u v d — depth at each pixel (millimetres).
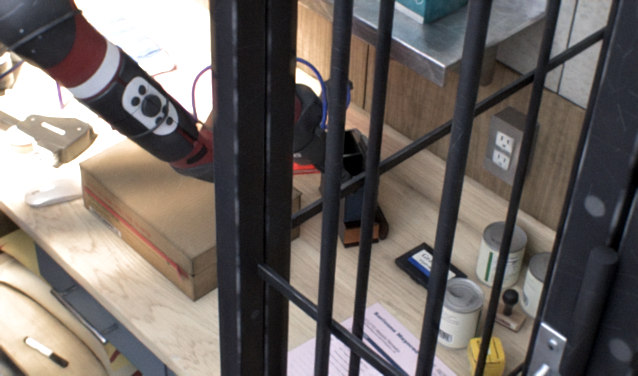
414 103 2019
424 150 2037
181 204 1874
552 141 1804
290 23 744
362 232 987
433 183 2041
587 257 561
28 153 2116
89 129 2136
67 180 2044
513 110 1829
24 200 2025
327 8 1692
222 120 768
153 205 1869
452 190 633
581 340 573
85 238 1955
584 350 578
